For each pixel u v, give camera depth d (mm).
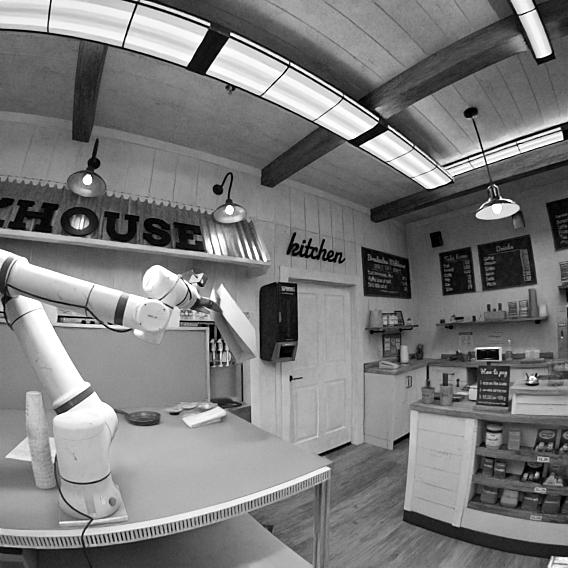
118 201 1951
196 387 2070
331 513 1825
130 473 898
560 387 1055
